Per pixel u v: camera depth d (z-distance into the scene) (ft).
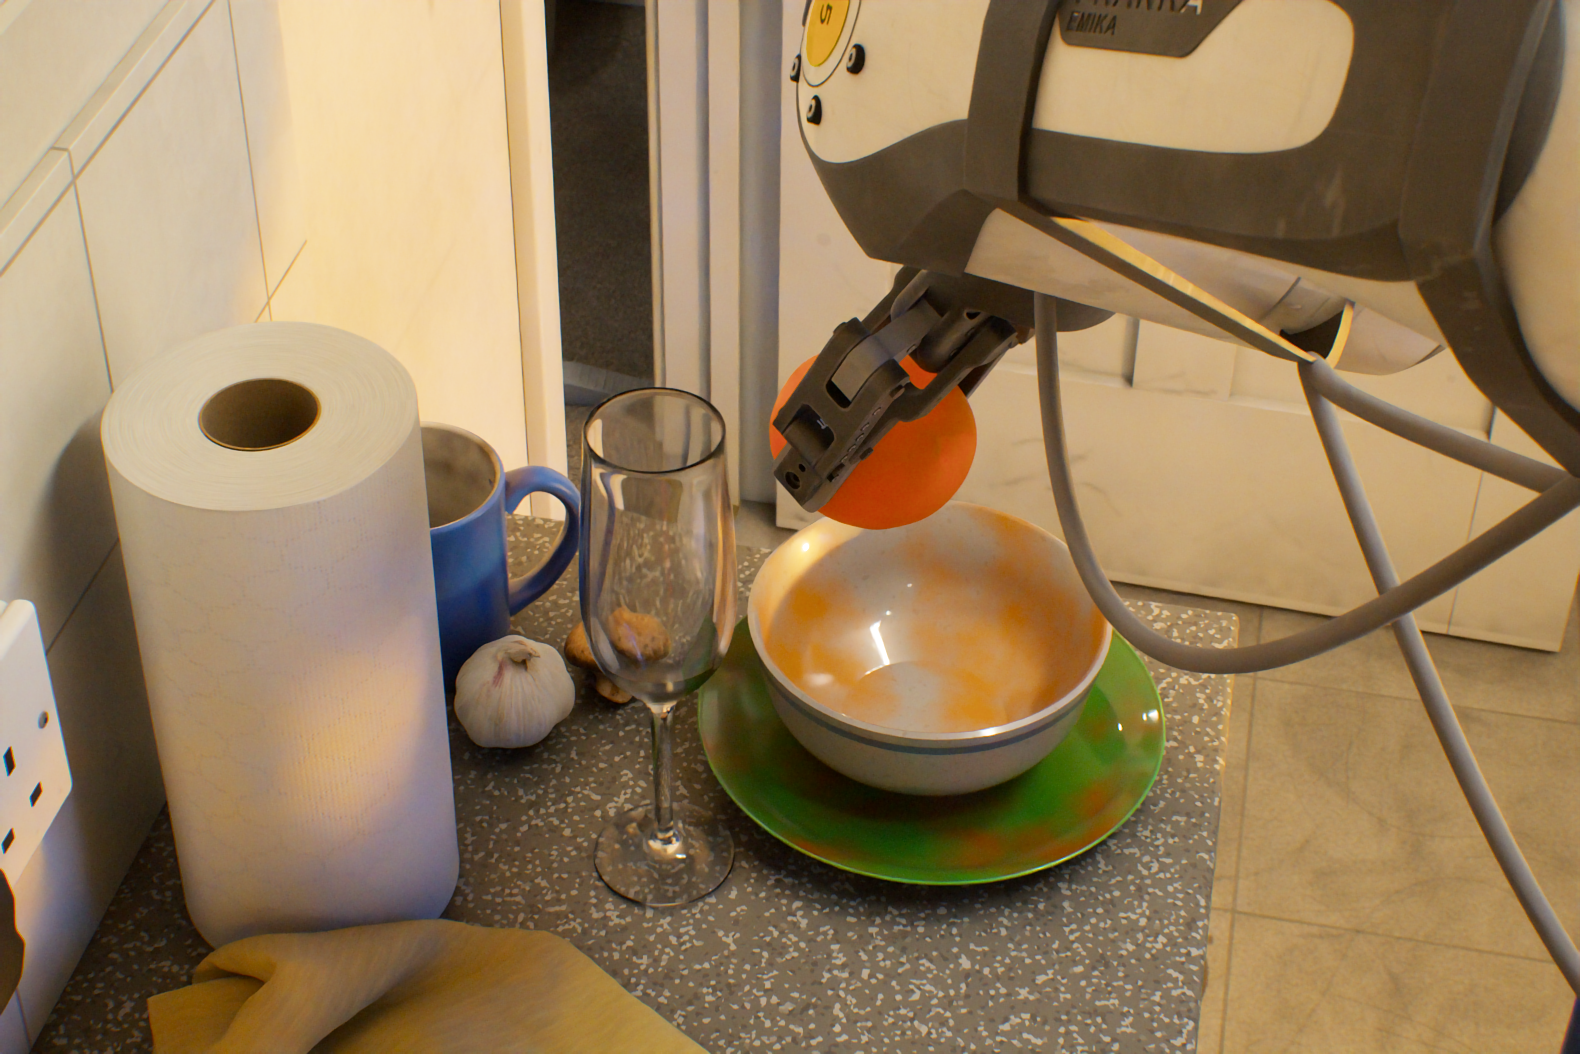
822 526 3.751
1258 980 7.355
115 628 3.388
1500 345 1.447
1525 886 1.919
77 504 3.222
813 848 3.504
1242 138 1.551
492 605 3.769
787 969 3.420
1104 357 8.178
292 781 3.192
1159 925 3.485
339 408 3.082
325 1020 3.183
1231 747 8.075
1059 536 8.582
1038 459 8.416
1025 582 3.779
